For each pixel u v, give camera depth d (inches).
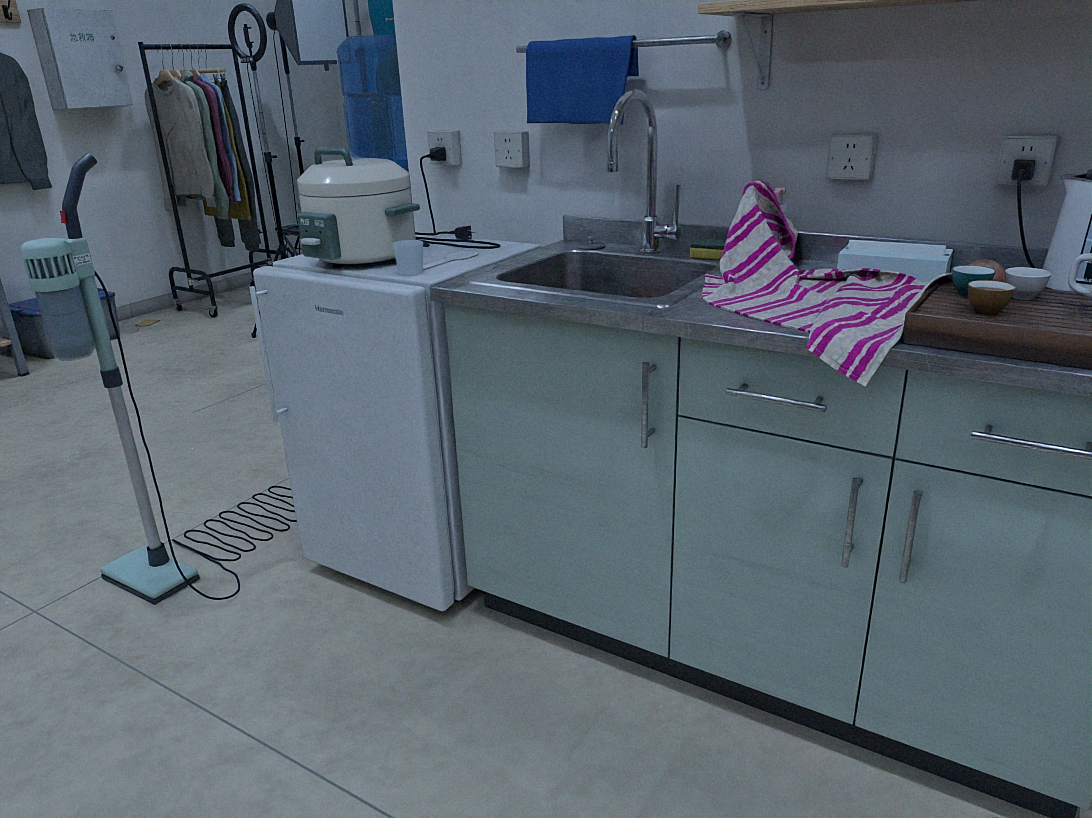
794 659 61.75
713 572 62.97
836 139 65.02
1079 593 49.00
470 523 75.94
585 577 70.45
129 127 179.70
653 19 70.78
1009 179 59.67
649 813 58.75
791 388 54.28
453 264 73.97
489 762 63.60
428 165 89.41
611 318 58.29
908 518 53.08
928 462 51.11
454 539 77.87
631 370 60.54
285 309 75.33
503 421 69.22
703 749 64.03
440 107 85.89
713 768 62.28
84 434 126.14
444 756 64.32
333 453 79.02
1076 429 45.99
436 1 81.70
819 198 68.57
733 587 62.45
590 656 74.58
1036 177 58.74
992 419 48.20
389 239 72.79
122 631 80.46
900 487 52.64
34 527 100.07
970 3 58.34
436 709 69.08
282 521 98.82
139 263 187.43
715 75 69.62
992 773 56.23
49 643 79.13
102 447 121.38
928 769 61.10
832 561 57.13
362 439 75.92
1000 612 51.99
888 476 52.82
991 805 58.34
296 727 67.75
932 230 64.80
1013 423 47.66
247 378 147.02
